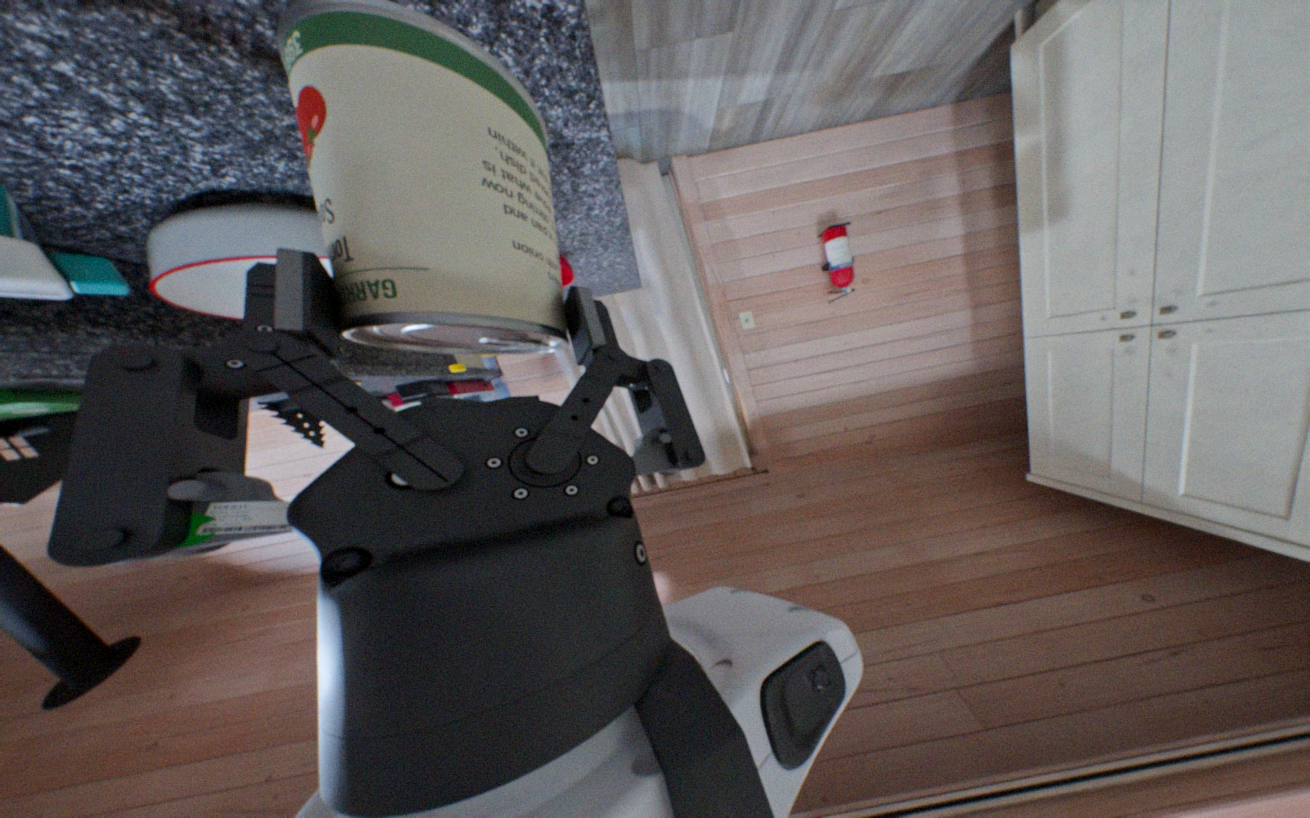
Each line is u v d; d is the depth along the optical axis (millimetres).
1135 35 913
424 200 97
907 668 1193
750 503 1914
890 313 1789
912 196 1644
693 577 1606
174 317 431
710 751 61
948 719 1072
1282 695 997
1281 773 706
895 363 1863
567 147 361
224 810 1184
